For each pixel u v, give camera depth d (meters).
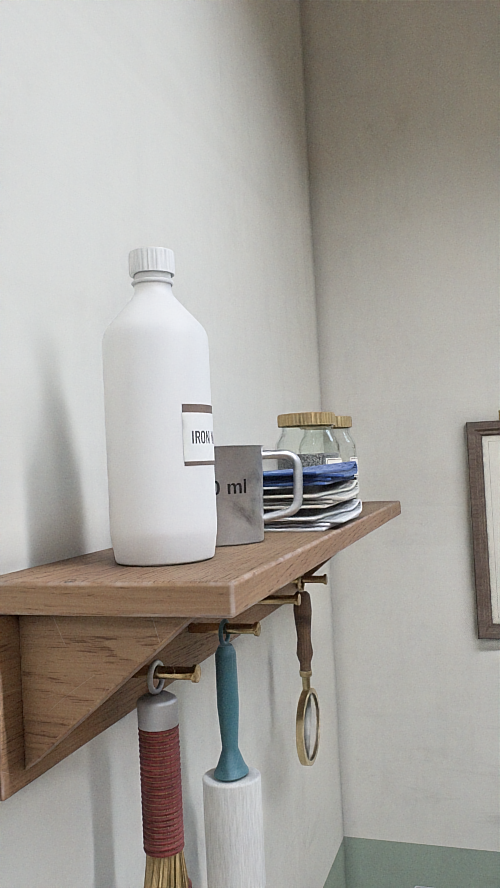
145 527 0.489
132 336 0.493
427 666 1.359
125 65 0.713
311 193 1.431
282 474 0.690
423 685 1.361
